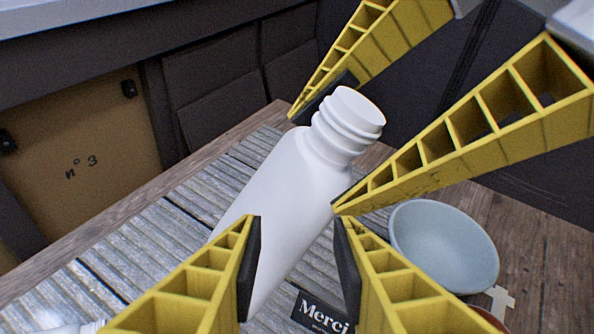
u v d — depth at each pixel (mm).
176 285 60
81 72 604
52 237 769
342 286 79
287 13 1137
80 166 755
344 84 131
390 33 122
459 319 51
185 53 821
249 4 920
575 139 89
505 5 1001
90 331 346
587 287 477
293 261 132
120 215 504
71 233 472
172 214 512
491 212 577
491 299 450
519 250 518
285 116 756
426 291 59
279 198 125
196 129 920
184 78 850
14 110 596
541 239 540
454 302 52
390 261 71
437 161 89
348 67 128
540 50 82
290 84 1265
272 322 400
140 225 491
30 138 639
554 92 93
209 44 879
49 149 679
